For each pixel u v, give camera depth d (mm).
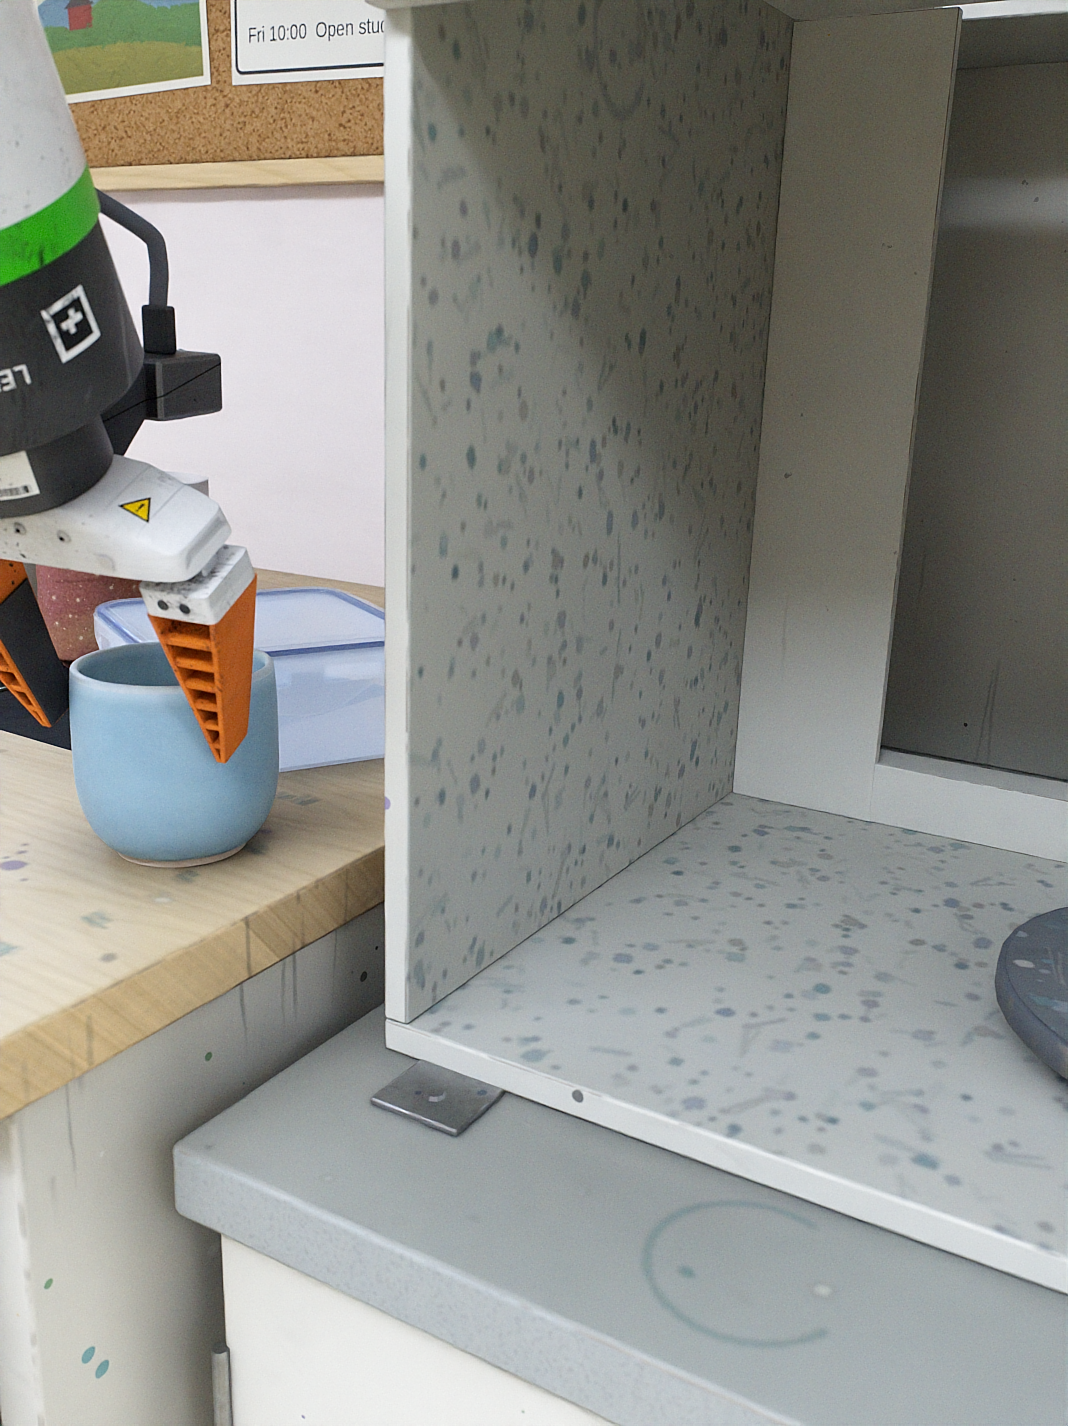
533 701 574
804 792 789
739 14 634
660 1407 382
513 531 535
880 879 691
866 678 753
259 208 1163
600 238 555
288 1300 483
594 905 648
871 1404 367
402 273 449
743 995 564
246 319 1199
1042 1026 490
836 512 740
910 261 689
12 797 637
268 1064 556
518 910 596
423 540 481
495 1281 410
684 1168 468
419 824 512
